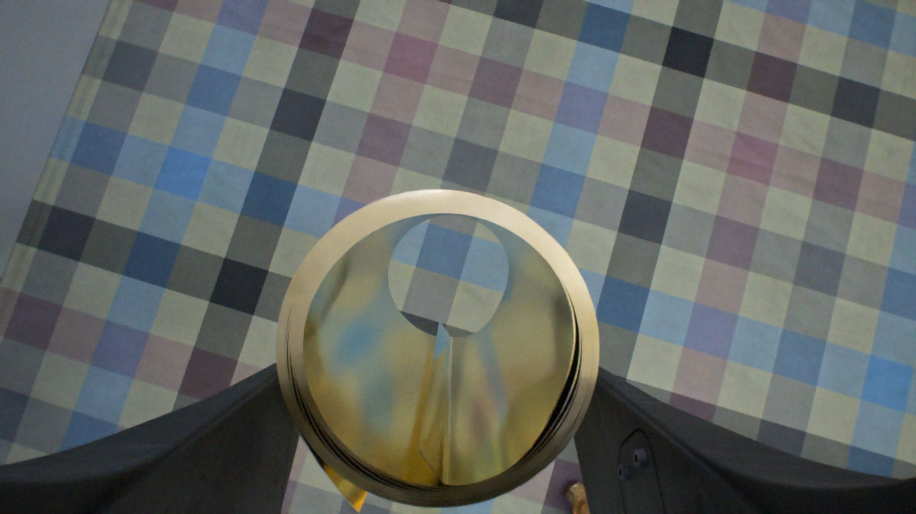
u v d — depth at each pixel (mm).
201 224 523
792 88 545
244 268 519
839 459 506
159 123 533
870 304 522
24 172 505
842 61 549
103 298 514
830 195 533
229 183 527
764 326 519
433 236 524
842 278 525
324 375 133
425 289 519
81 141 530
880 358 517
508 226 118
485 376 194
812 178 535
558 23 549
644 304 520
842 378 514
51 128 520
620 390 112
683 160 535
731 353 516
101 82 536
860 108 543
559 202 529
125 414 503
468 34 546
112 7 545
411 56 543
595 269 523
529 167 532
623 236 526
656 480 92
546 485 501
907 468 506
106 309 513
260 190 527
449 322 515
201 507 86
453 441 145
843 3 555
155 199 525
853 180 535
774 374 514
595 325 119
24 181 508
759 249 527
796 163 536
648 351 515
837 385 514
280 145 532
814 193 533
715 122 540
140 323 512
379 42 544
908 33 553
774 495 63
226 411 96
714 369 514
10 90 466
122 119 533
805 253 527
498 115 538
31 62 478
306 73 540
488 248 523
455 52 544
